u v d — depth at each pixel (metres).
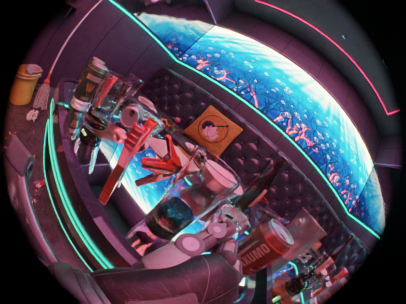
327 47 0.901
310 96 1.267
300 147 1.323
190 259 0.068
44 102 0.475
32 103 0.353
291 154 1.357
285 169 1.242
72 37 0.442
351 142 1.030
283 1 0.721
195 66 1.727
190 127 1.334
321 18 0.525
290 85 1.352
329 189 1.146
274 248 0.112
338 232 0.816
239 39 1.546
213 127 1.295
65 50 0.479
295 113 1.340
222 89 1.617
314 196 1.103
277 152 1.284
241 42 1.538
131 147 0.198
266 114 1.452
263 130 1.466
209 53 1.674
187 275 0.051
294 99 1.341
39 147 0.352
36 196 0.200
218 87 1.632
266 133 1.455
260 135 1.342
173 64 1.847
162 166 0.324
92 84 0.237
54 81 0.582
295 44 1.289
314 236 0.241
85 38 0.584
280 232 0.139
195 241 0.086
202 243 0.087
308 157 1.285
